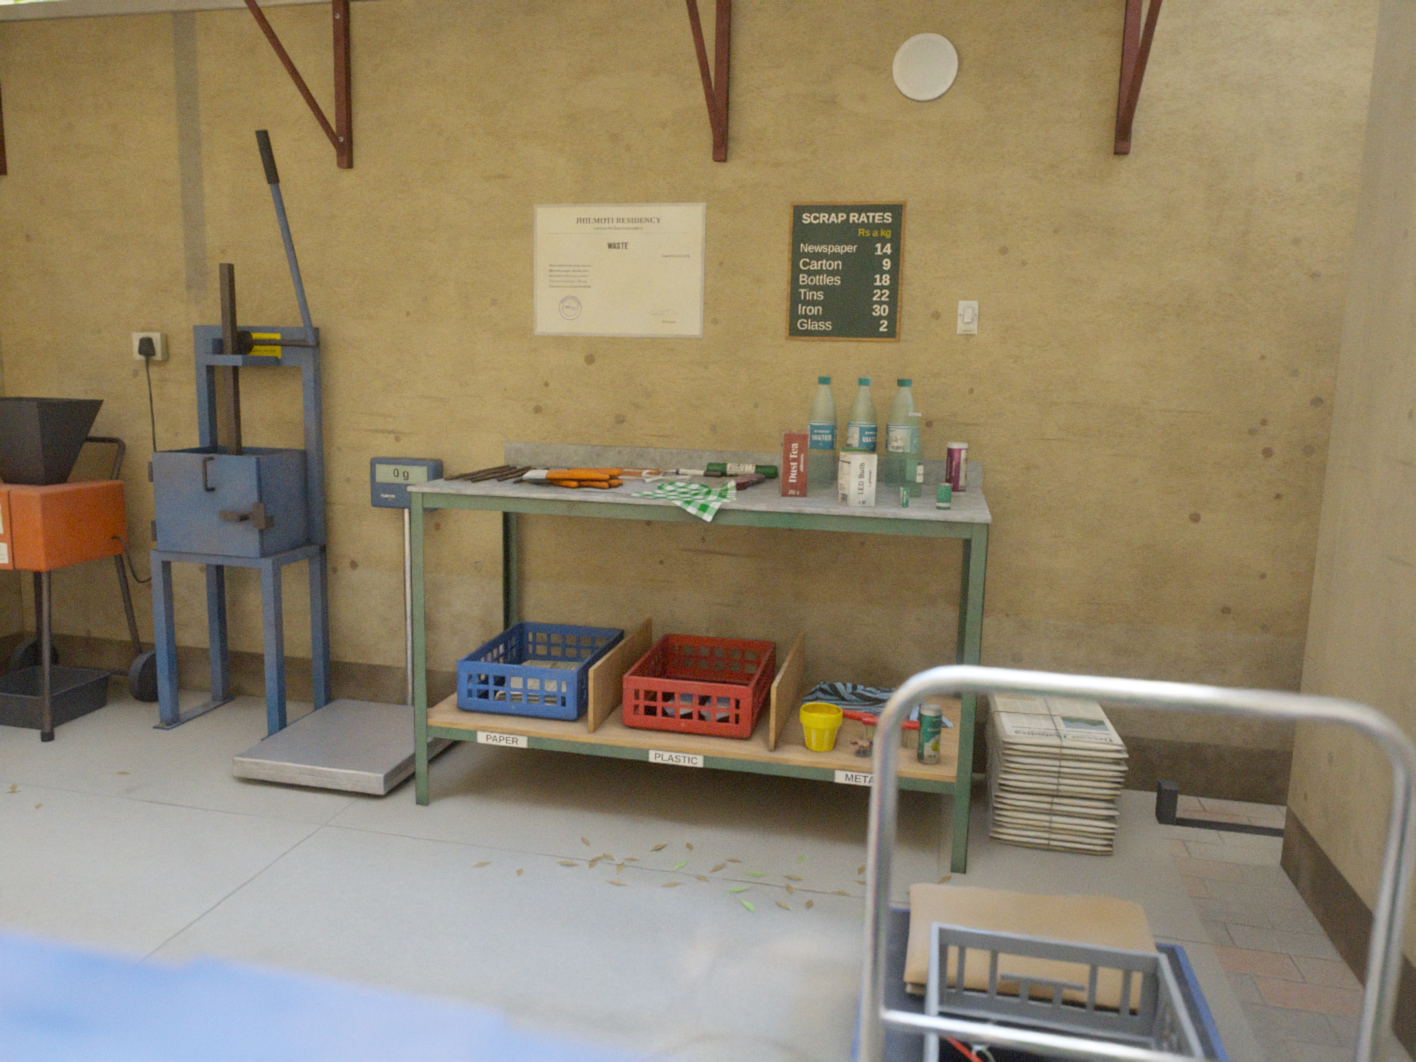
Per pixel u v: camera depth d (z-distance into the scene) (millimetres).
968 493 2718
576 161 3017
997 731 2669
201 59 3233
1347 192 2594
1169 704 968
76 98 3350
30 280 3488
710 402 3032
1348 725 938
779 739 2600
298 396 3328
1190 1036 1344
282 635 3127
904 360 2893
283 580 3439
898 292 2862
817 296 2912
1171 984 1457
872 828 1056
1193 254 2692
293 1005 470
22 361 3542
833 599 3036
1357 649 2121
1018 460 2864
